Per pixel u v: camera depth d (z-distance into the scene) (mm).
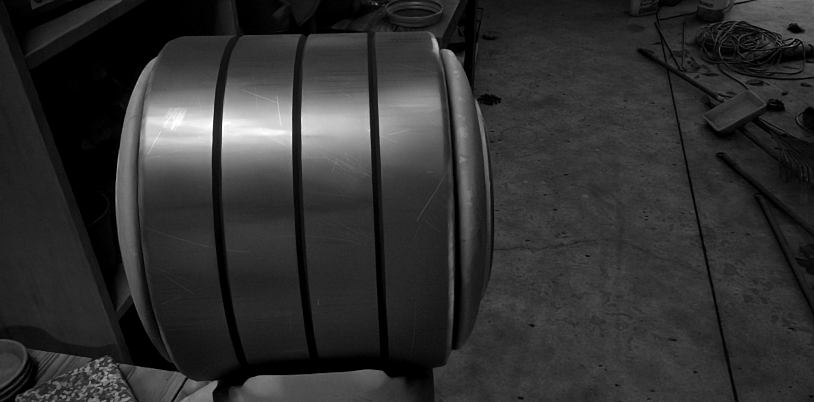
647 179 2961
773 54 3885
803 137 3256
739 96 3311
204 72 179
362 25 2122
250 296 173
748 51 4096
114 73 1206
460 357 2129
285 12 1554
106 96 1061
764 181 2948
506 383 2046
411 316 180
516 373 2077
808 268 2475
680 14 4580
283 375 190
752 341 2191
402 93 177
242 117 172
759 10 4662
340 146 170
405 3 2226
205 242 168
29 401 859
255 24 1685
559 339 2192
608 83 3747
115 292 1037
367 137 171
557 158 3104
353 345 187
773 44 3966
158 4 1263
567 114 3453
